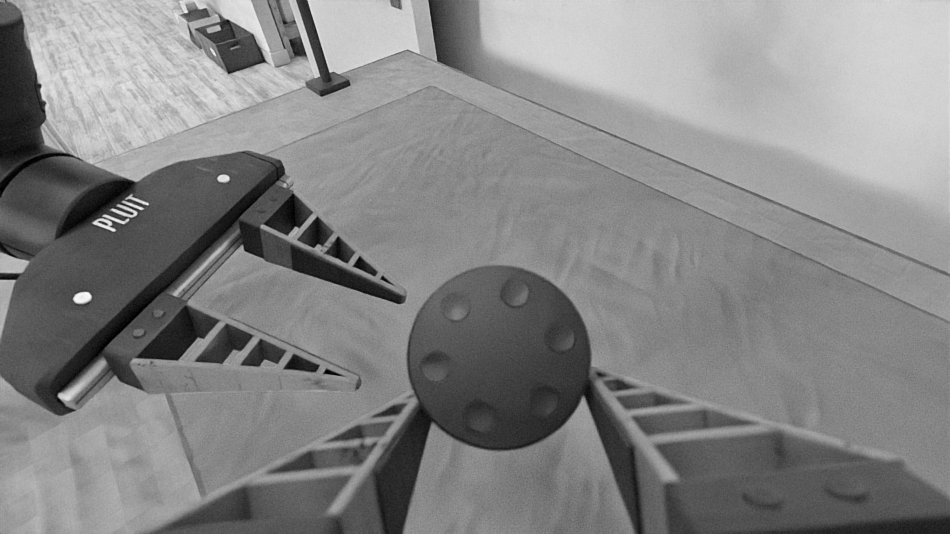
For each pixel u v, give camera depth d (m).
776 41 0.633
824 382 0.362
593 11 0.832
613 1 0.792
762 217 0.503
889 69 0.556
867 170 0.624
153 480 0.355
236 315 0.468
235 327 0.206
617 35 0.818
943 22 0.503
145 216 0.224
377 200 0.587
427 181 0.607
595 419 0.129
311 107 0.800
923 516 0.057
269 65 3.475
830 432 0.335
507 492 0.325
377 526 0.090
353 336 0.436
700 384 0.370
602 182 0.572
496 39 1.065
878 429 0.333
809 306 0.414
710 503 0.064
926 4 0.506
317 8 1.346
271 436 0.371
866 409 0.344
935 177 0.572
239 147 0.721
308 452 0.106
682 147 0.826
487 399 0.126
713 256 0.467
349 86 0.849
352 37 1.245
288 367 0.208
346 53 1.331
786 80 0.647
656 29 0.757
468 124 0.706
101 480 0.358
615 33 0.819
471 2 1.069
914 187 0.593
